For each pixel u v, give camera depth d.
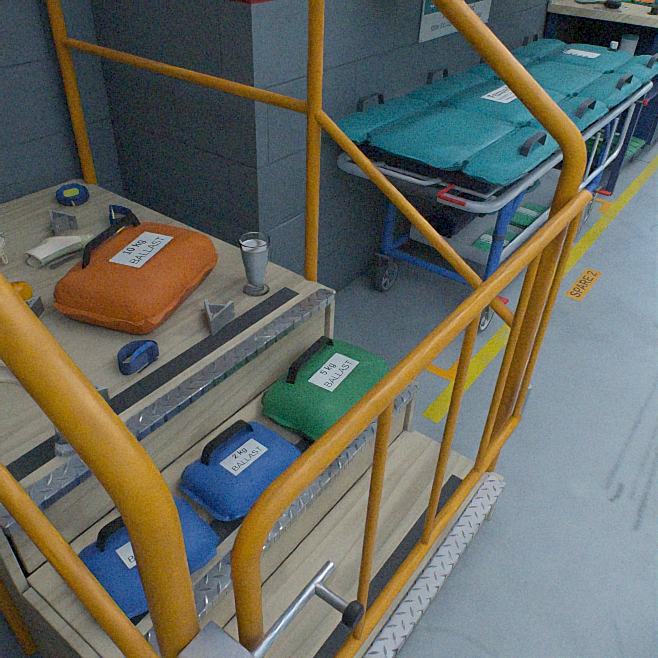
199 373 1.332
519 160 1.732
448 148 1.783
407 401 1.546
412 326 2.368
